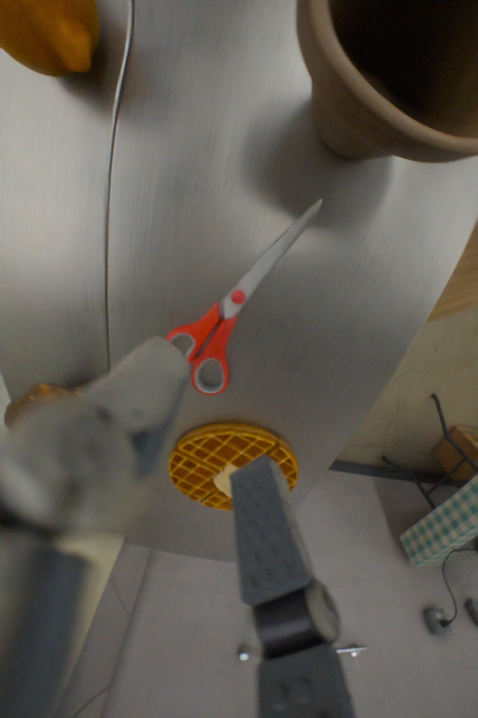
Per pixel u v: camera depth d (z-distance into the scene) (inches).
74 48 3.22
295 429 10.00
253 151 5.39
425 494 45.65
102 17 3.75
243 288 6.88
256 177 5.70
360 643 26.76
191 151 5.44
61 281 7.27
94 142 5.30
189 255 6.77
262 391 9.08
